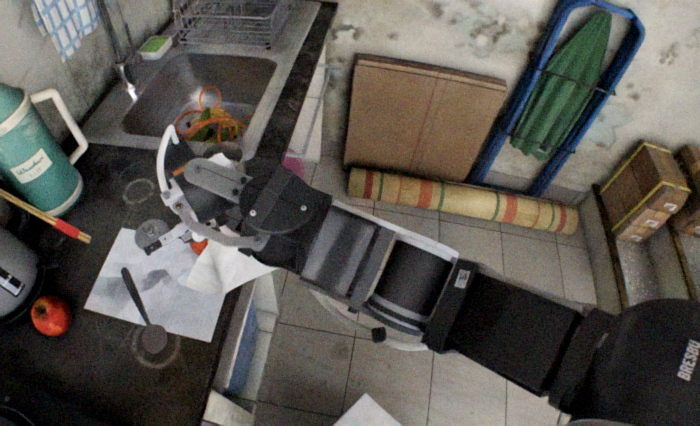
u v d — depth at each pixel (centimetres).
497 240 160.5
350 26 123.9
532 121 132.1
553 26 99.3
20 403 42.3
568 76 110.8
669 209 117.9
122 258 62.6
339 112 159.9
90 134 79.5
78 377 51.1
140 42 98.7
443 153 157.0
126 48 93.1
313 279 31.6
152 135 96.4
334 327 138.8
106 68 87.3
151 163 74.6
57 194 63.0
